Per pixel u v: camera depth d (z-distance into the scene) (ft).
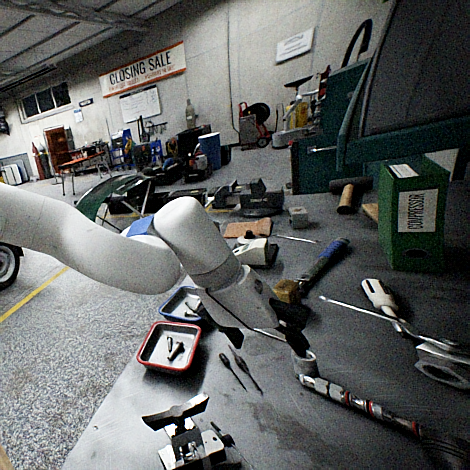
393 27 0.943
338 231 3.905
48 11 19.435
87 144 36.939
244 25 26.085
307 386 2.149
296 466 1.802
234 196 5.060
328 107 8.162
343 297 2.842
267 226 4.336
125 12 25.967
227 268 1.614
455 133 0.929
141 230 1.630
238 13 26.074
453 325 2.529
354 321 2.589
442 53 0.930
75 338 8.157
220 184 18.480
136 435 2.054
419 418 2.004
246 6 25.763
